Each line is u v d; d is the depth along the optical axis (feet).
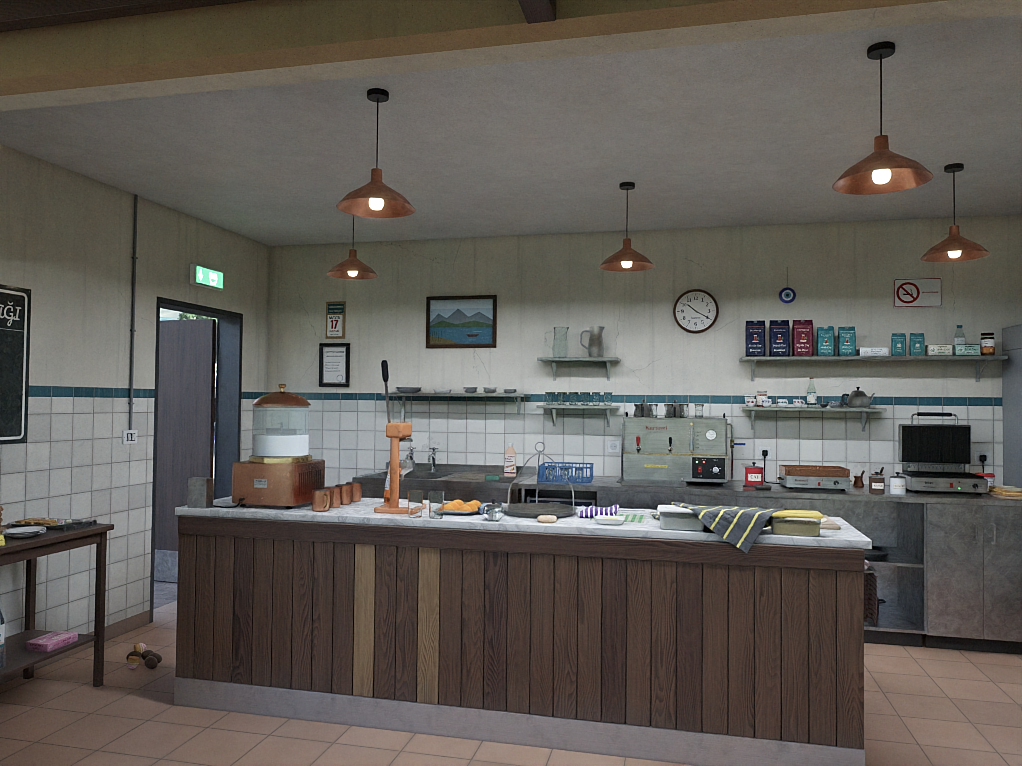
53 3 6.576
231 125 11.435
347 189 14.836
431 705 10.675
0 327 12.354
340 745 10.317
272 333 20.253
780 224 17.368
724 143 12.015
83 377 14.078
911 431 16.096
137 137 11.999
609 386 18.168
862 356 16.175
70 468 13.787
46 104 7.731
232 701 11.385
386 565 10.902
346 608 11.023
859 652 9.445
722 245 17.663
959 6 5.669
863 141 11.863
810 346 16.511
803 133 11.540
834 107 10.522
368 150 12.515
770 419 17.311
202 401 19.031
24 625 12.838
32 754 9.971
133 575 15.370
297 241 19.734
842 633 9.495
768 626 9.697
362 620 10.961
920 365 16.631
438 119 11.111
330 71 6.892
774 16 5.840
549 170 13.498
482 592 10.567
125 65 6.816
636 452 16.651
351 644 10.990
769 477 17.280
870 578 10.243
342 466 19.683
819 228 17.188
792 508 15.195
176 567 19.125
